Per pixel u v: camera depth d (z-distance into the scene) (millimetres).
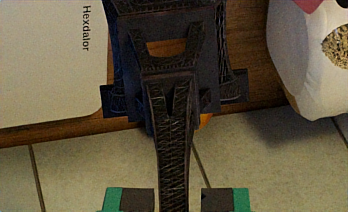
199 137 836
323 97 716
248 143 835
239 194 254
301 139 845
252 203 779
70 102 779
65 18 729
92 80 773
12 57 734
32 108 770
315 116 737
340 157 831
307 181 804
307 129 856
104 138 824
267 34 797
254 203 779
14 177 779
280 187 796
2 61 734
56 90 767
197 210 768
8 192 765
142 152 815
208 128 846
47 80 758
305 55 716
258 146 833
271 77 858
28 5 711
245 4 799
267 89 865
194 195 780
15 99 759
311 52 706
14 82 749
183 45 804
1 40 722
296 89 745
